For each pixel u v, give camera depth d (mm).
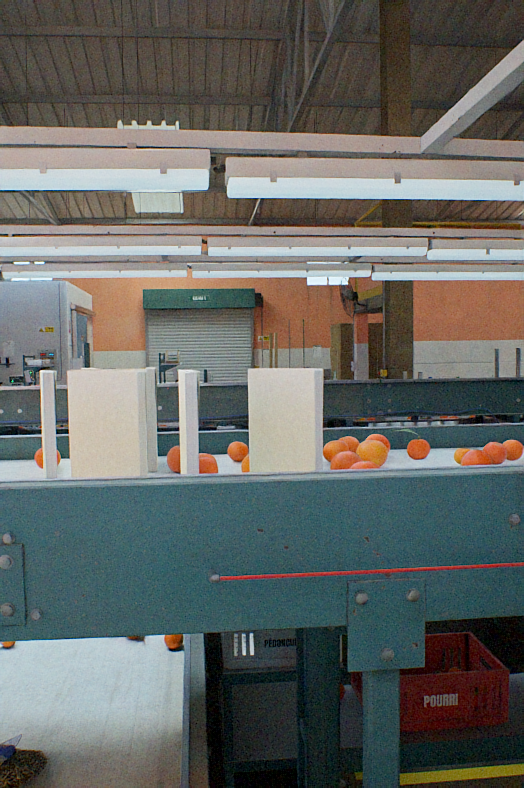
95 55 10484
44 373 1263
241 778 2519
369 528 1082
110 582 1051
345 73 11171
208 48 10489
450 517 1093
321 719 1773
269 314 17339
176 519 1055
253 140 1880
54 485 1038
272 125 11708
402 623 1091
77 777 1441
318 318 17455
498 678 2062
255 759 2426
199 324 17115
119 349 17054
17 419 4000
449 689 2059
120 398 1207
